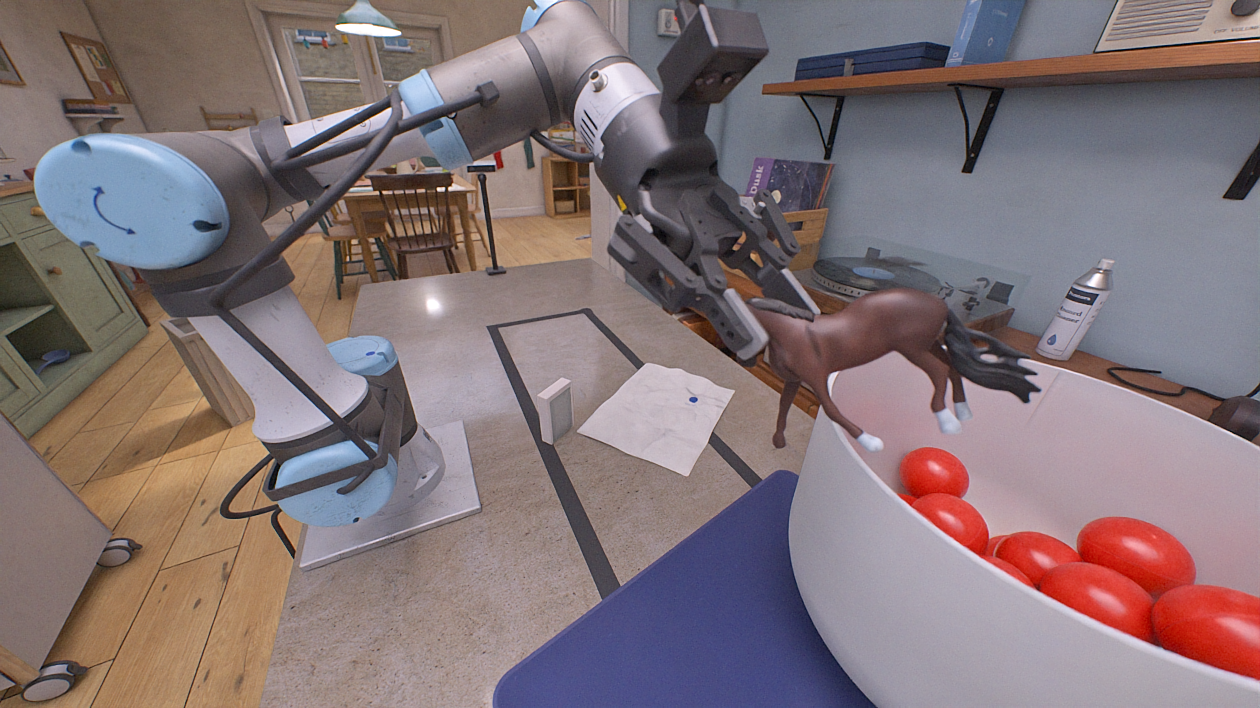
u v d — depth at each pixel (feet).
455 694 1.196
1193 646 0.784
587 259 5.071
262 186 1.048
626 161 0.832
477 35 15.345
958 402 0.745
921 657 0.820
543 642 1.321
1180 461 1.070
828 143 4.508
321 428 1.100
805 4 4.418
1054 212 3.045
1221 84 2.313
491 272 4.469
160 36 11.947
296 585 1.467
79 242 0.750
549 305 3.771
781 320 0.782
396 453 1.307
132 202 0.753
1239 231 2.364
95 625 3.457
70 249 6.854
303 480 1.104
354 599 1.429
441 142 0.919
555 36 0.925
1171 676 0.564
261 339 0.985
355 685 1.210
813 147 4.703
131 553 3.938
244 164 0.999
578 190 18.456
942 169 3.624
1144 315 2.759
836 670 1.255
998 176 3.291
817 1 4.295
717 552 1.600
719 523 1.717
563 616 1.393
